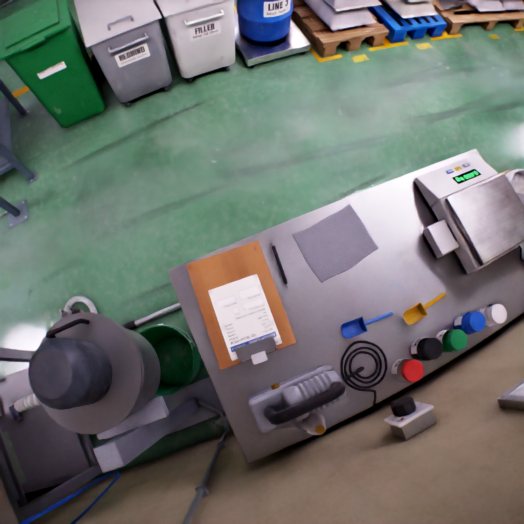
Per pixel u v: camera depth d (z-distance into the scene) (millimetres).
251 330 982
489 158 2150
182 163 2111
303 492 605
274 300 1004
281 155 2124
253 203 2041
